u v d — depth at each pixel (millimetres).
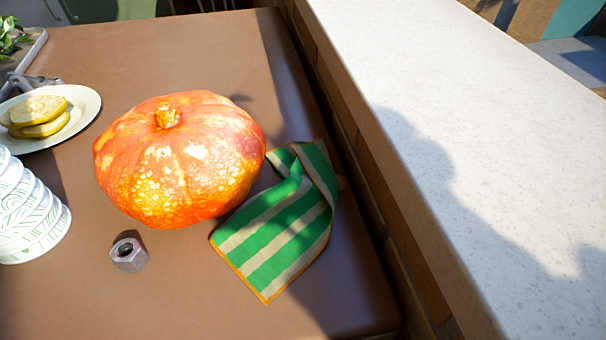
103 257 320
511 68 323
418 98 291
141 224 346
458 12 424
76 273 309
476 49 352
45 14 1736
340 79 358
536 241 188
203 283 299
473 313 174
